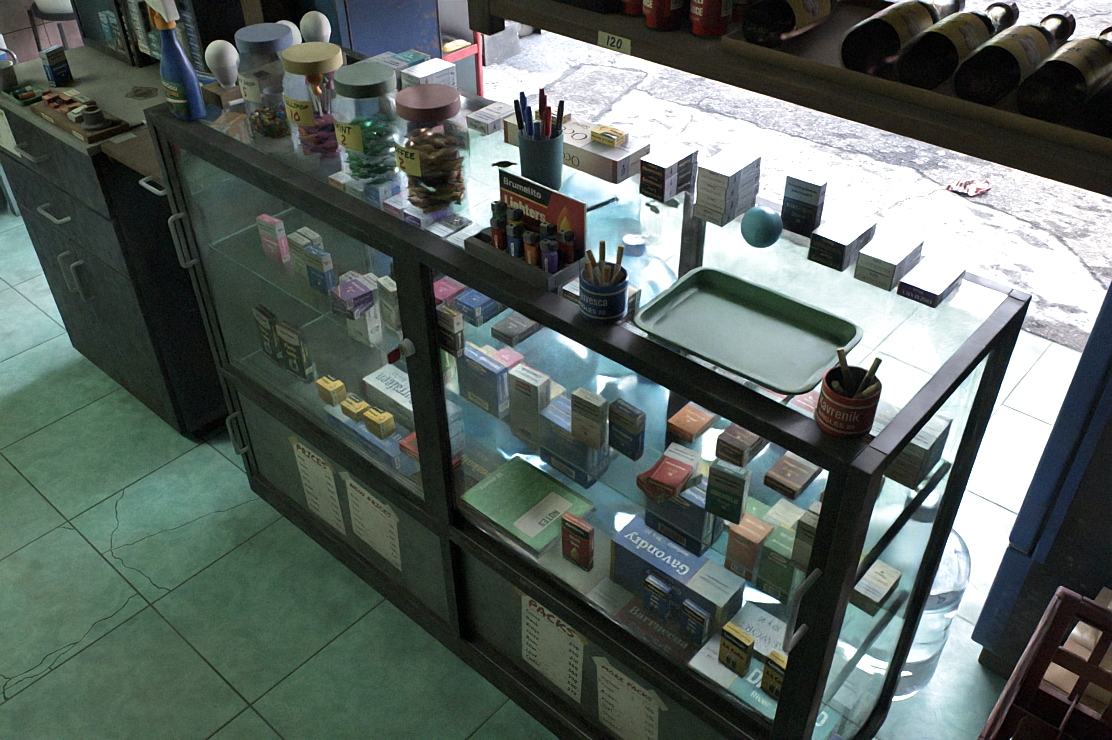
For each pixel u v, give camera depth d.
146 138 2.163
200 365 2.594
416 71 1.809
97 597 2.282
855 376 1.108
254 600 2.271
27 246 3.562
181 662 2.138
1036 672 1.348
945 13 1.097
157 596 2.283
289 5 2.145
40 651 2.165
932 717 2.013
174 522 2.469
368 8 2.145
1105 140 0.841
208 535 2.433
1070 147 0.864
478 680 2.094
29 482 2.591
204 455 2.665
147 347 2.493
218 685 2.091
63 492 2.558
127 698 2.069
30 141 2.358
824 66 0.986
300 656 2.148
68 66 2.417
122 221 2.260
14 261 3.480
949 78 0.985
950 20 0.955
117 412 2.813
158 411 2.688
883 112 0.937
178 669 2.124
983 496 2.511
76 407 2.833
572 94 4.618
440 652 2.152
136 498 2.538
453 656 2.143
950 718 2.011
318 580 2.316
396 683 2.090
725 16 1.076
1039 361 2.957
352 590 2.291
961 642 2.158
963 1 1.070
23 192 2.583
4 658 2.151
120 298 2.455
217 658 2.146
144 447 2.693
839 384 1.054
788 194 1.424
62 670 2.125
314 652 2.155
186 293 2.470
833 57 1.035
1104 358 1.593
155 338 2.457
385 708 2.043
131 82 2.424
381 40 2.205
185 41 2.292
